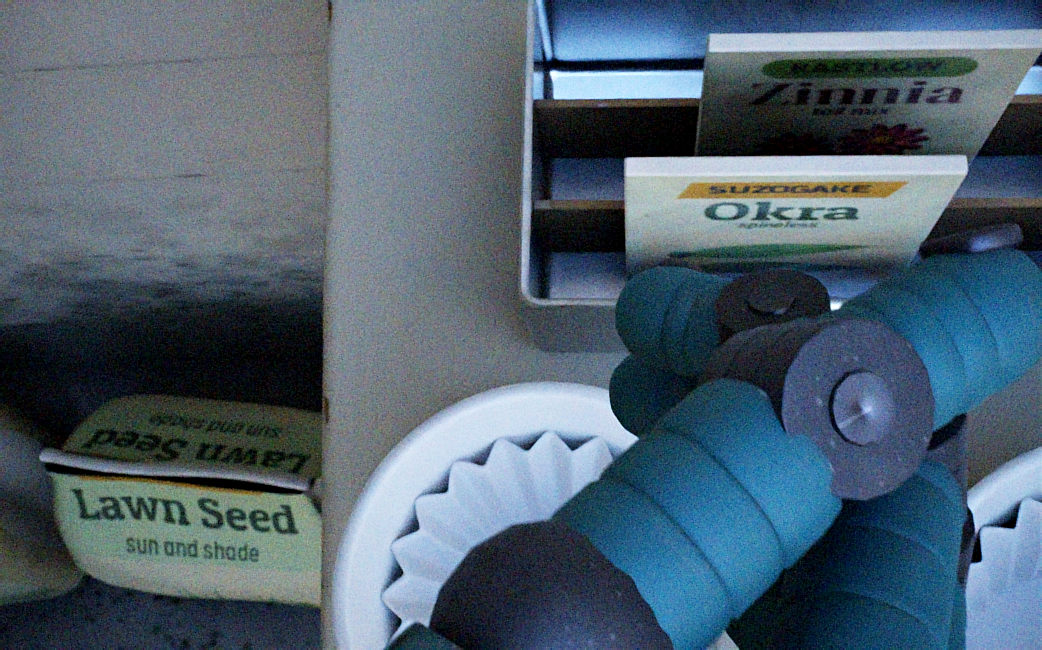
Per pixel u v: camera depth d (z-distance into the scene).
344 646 0.343
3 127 0.768
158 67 0.709
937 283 0.135
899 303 0.134
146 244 0.961
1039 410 0.422
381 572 0.364
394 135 0.462
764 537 0.122
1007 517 0.364
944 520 0.141
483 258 0.448
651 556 0.119
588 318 0.395
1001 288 0.136
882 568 0.134
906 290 0.136
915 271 0.139
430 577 0.378
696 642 0.121
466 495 0.380
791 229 0.364
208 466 0.972
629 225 0.364
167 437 1.035
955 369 0.132
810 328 0.128
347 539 0.350
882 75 0.347
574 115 0.417
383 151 0.461
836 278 0.406
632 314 0.181
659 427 0.131
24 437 1.106
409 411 0.436
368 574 0.358
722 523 0.121
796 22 0.426
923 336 0.132
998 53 0.334
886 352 0.129
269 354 1.268
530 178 0.396
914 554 0.136
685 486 0.122
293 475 0.970
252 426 1.055
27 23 0.650
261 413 1.076
